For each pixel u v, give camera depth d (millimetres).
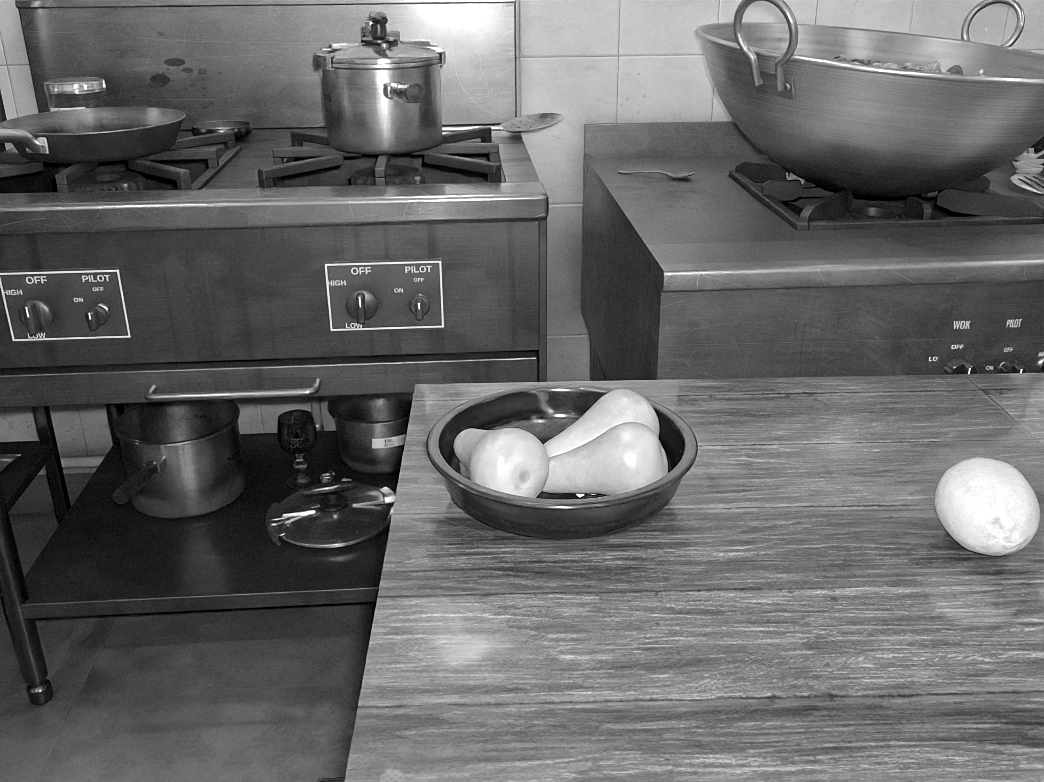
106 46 1891
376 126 1513
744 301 1346
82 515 1913
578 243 2165
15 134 1410
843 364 1395
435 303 1457
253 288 1429
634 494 791
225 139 1742
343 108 1518
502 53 1948
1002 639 708
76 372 1455
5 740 1658
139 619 1956
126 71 1911
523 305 1469
